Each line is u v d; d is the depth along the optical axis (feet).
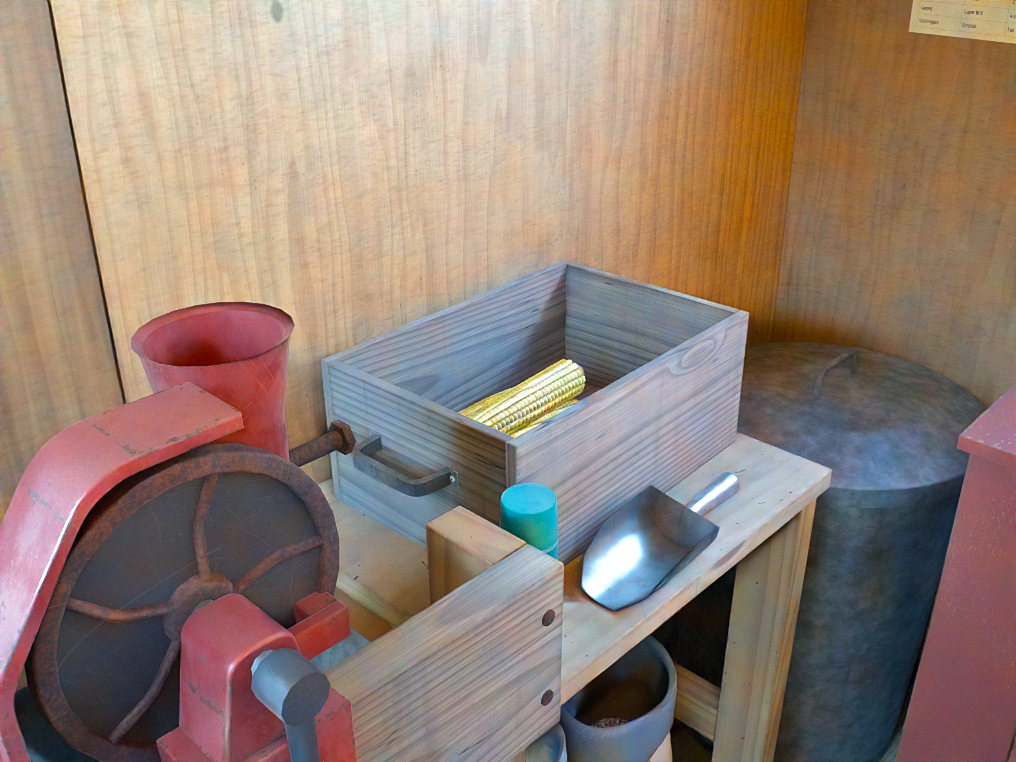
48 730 2.248
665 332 3.976
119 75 2.717
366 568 3.266
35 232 2.684
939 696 4.128
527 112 3.934
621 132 4.404
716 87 4.833
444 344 3.784
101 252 2.841
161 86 2.815
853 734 5.093
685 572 3.231
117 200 2.827
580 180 4.301
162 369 1.919
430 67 3.508
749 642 4.180
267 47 3.021
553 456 3.016
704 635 5.199
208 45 2.879
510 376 4.151
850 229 5.496
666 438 3.525
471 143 3.767
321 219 3.372
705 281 5.316
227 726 1.767
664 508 3.344
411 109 3.506
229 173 3.063
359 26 3.238
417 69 3.469
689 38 4.553
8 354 2.733
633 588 3.146
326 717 1.925
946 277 5.201
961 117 4.874
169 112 2.858
